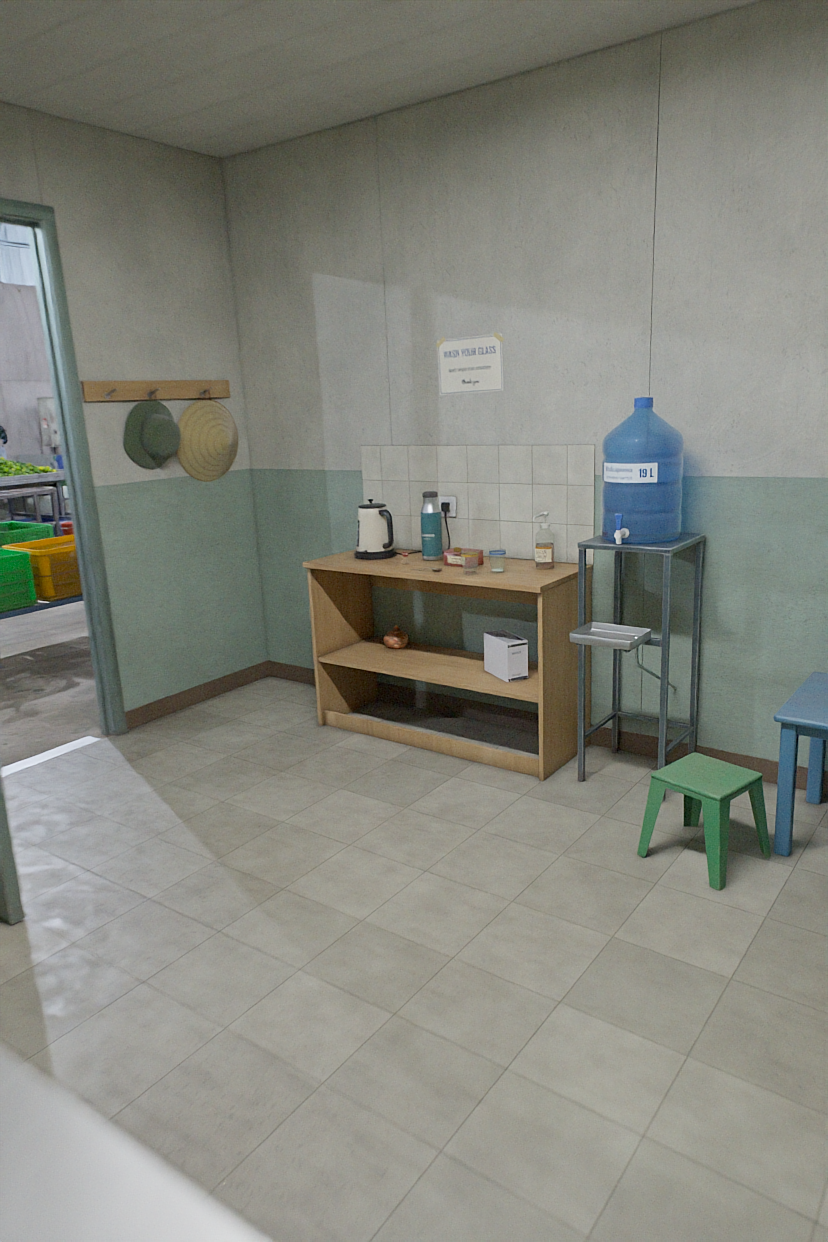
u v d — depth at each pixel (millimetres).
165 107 3275
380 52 2836
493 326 3351
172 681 4065
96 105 3235
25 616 6155
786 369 2784
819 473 2795
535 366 3285
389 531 3567
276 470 4204
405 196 3451
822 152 2603
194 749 3635
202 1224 546
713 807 2452
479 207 3276
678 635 3193
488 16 2610
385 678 4094
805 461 2811
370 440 3826
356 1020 2017
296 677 4447
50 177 3342
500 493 3491
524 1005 2042
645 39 2817
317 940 2317
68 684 4586
